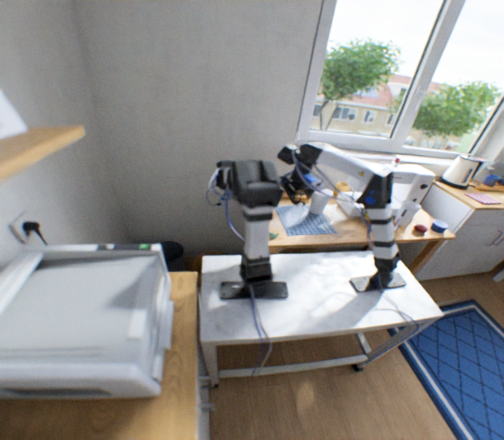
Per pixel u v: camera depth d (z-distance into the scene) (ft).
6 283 1.472
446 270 5.240
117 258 1.890
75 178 2.936
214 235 5.486
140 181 4.296
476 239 4.499
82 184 3.126
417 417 3.015
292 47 3.076
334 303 2.350
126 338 1.301
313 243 3.135
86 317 1.401
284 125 3.926
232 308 2.221
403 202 3.611
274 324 2.101
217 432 2.773
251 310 2.219
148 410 1.405
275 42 3.007
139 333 1.331
